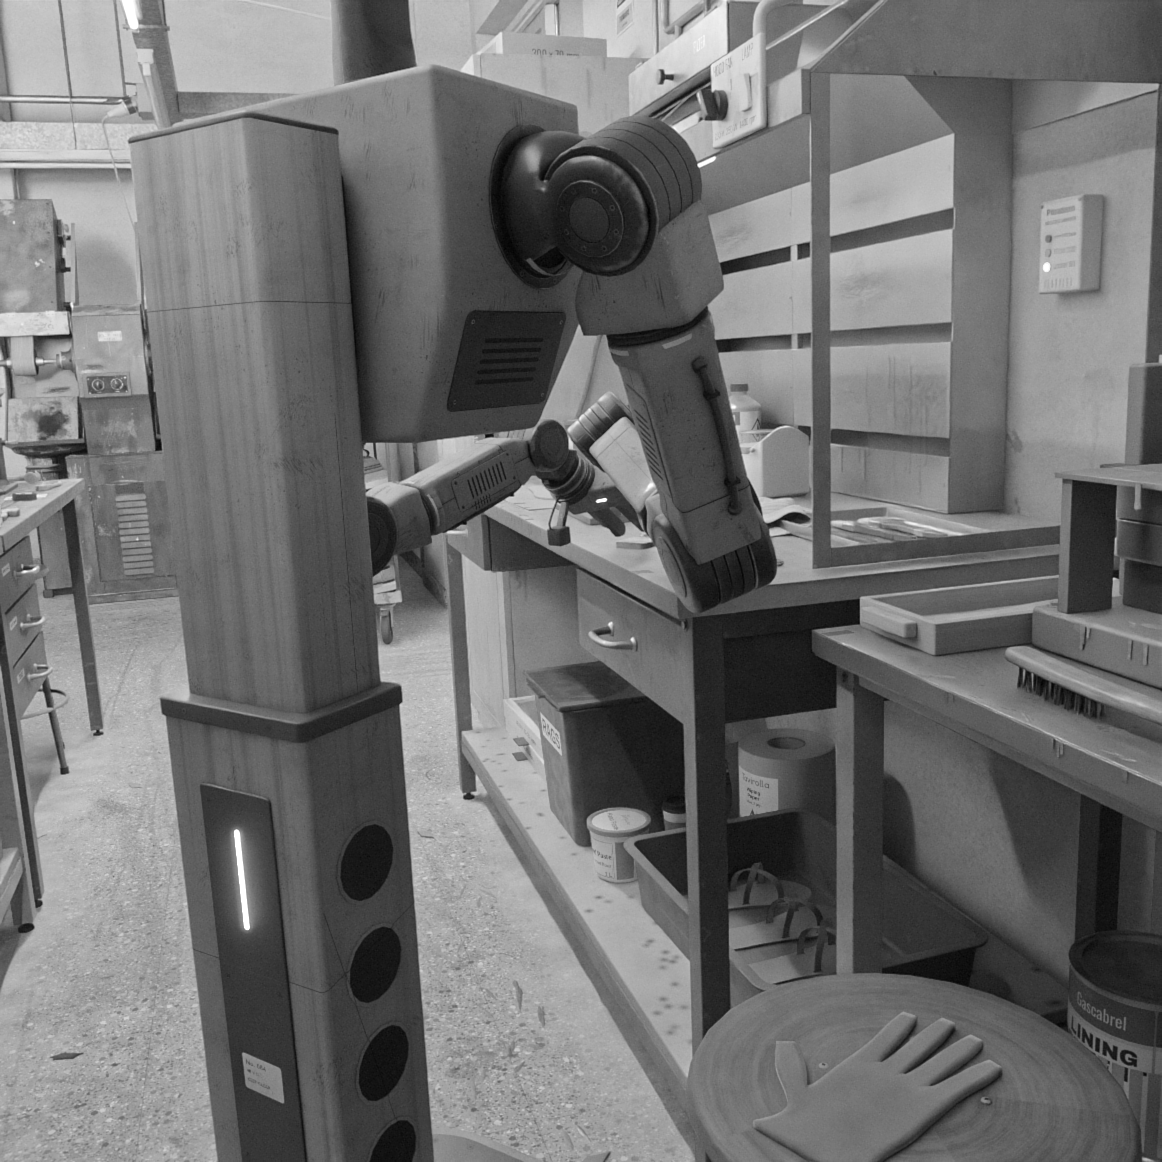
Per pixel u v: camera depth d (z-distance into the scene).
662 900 1.920
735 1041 0.926
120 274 7.302
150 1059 1.996
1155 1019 1.248
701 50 1.981
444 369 0.869
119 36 6.577
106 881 2.716
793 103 1.323
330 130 0.834
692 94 2.106
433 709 3.970
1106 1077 0.859
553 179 0.845
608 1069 1.912
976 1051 0.894
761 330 2.400
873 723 1.298
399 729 0.922
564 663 3.254
